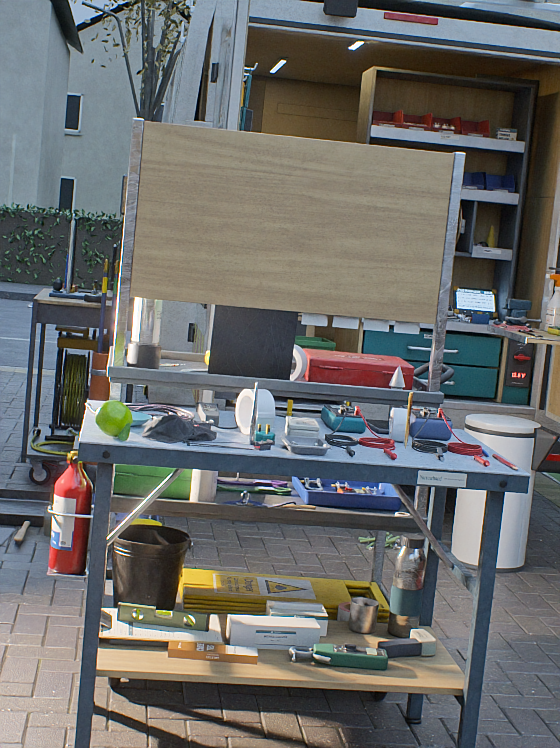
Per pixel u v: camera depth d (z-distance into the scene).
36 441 6.257
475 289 6.489
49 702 3.411
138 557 3.597
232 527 5.548
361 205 3.470
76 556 3.693
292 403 5.748
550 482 7.354
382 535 4.065
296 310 3.485
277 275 3.467
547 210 6.270
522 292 6.555
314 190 3.450
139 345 3.587
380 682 3.004
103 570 2.849
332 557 5.204
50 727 3.252
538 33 5.682
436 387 3.552
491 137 6.507
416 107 6.445
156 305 3.589
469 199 6.254
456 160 3.480
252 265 3.456
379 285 3.502
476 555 5.228
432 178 3.483
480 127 6.420
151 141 3.385
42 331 6.611
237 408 3.103
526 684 3.915
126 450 2.792
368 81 6.221
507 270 6.369
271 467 2.833
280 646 3.163
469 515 5.241
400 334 5.909
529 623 4.551
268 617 3.215
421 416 3.255
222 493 3.770
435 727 3.499
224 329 3.518
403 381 3.594
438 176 3.484
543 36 5.686
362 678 3.019
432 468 2.873
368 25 5.593
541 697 3.813
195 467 2.814
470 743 2.999
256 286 3.464
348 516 3.556
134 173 3.386
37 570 4.622
